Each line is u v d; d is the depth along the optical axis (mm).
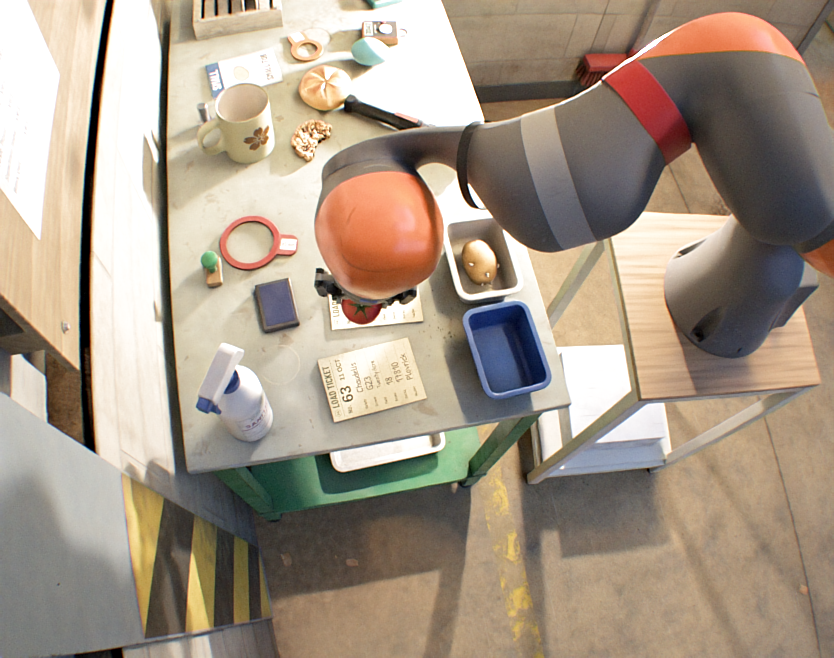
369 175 650
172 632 740
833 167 492
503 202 590
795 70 484
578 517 1853
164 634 705
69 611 465
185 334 1074
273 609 1694
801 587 1786
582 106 562
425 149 662
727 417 2001
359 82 1306
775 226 515
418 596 1739
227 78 1287
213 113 1254
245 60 1310
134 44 1056
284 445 1018
